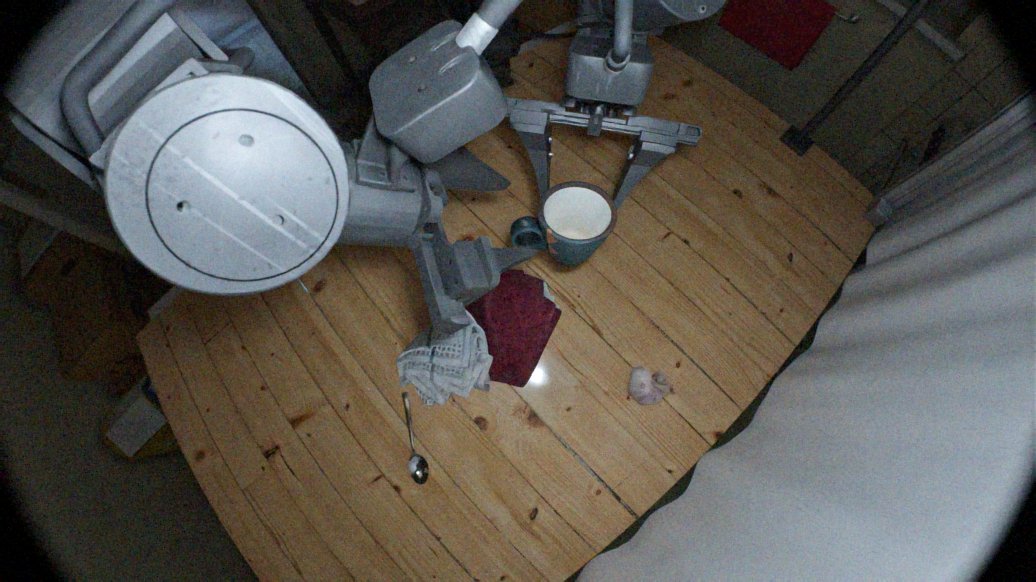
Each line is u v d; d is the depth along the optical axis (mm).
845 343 406
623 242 550
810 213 556
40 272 768
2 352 600
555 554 412
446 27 120
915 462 185
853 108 857
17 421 548
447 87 112
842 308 460
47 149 73
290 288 548
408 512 436
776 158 596
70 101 53
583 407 474
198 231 73
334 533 426
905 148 716
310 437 471
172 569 702
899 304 342
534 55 699
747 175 584
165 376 505
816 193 569
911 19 295
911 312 317
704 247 542
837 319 452
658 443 453
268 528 427
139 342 527
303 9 1213
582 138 619
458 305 183
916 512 150
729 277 524
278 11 1137
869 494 197
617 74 165
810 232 544
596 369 490
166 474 949
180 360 514
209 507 1008
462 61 115
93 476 689
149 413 851
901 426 222
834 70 825
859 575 151
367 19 881
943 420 185
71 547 481
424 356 456
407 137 122
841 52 769
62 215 552
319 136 86
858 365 335
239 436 472
